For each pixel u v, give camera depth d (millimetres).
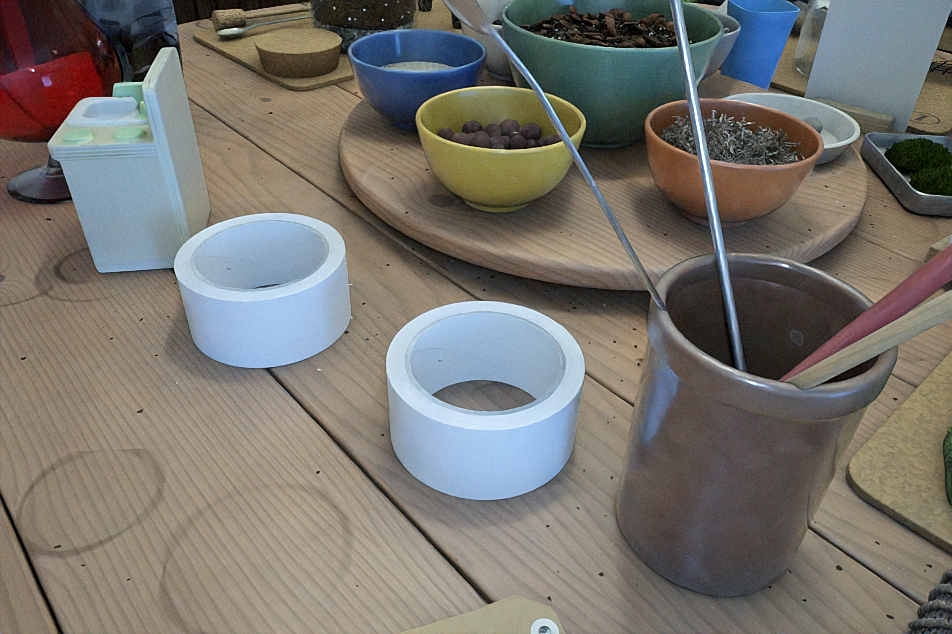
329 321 443
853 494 370
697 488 287
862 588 327
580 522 352
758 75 781
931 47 684
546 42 538
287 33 847
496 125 540
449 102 543
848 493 371
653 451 299
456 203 533
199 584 320
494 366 424
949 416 409
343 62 862
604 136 589
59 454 377
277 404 411
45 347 444
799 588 327
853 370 288
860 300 288
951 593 264
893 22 694
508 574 328
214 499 357
